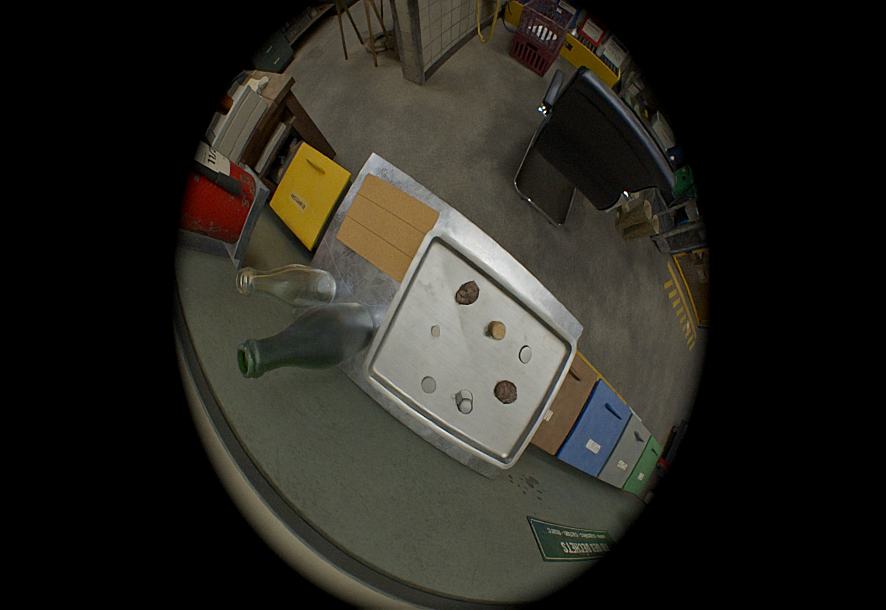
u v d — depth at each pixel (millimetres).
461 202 1321
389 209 428
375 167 434
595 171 696
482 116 1340
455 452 414
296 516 116
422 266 422
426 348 417
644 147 346
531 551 228
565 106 548
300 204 801
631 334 1277
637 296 1286
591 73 328
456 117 1342
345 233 427
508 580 158
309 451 206
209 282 225
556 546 246
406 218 427
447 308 419
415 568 144
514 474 504
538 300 422
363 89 1364
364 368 392
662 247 1221
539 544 247
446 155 1332
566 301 1295
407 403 395
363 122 1351
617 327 1282
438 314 419
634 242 1300
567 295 1296
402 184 432
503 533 262
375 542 154
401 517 212
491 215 1316
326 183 803
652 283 1286
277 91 593
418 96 1352
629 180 563
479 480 399
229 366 179
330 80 1378
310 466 188
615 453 650
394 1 667
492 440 410
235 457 104
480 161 1329
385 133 1344
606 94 335
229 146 494
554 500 444
